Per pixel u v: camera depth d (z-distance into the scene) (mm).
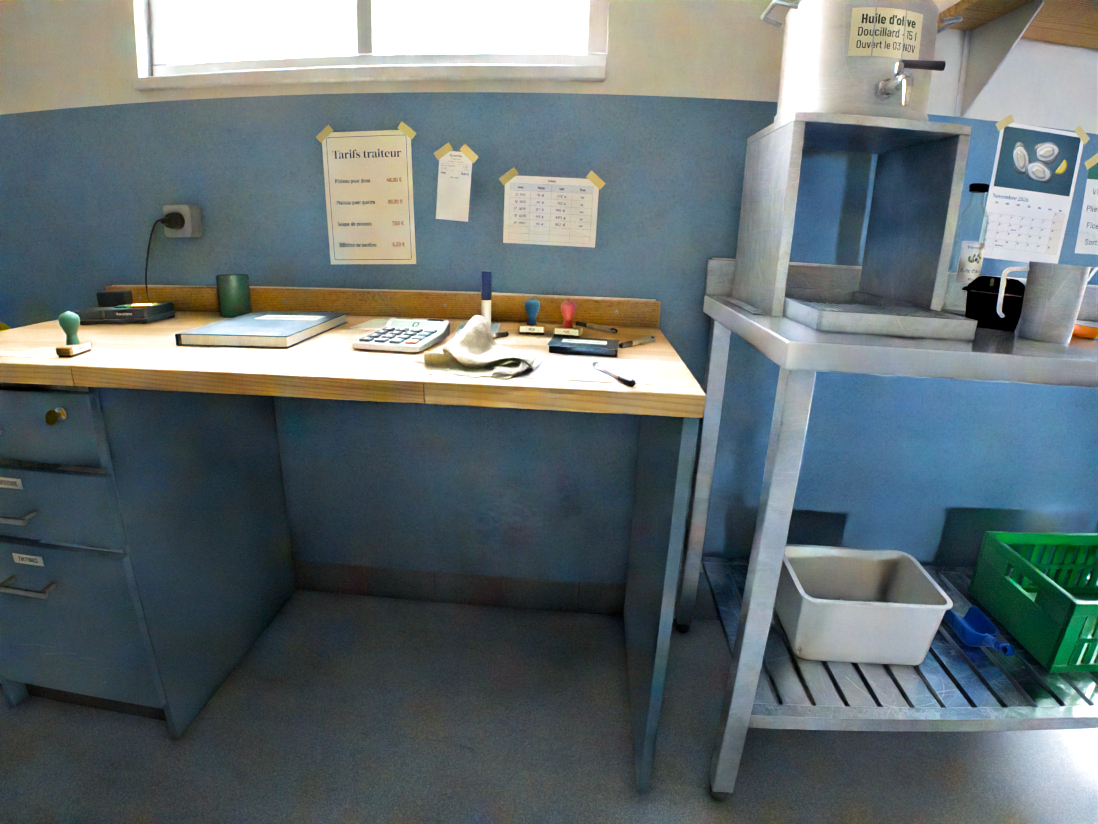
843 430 1409
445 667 1392
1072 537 1275
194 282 1421
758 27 1166
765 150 1058
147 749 1101
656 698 1004
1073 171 1188
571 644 1489
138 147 1330
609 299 1345
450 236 1344
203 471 1210
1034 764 1101
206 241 1388
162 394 1071
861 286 1242
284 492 1573
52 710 1166
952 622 1198
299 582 1661
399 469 1529
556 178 1289
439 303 1374
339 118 1283
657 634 968
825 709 999
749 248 1151
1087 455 1377
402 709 1259
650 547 1127
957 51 1143
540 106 1247
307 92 1270
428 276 1375
